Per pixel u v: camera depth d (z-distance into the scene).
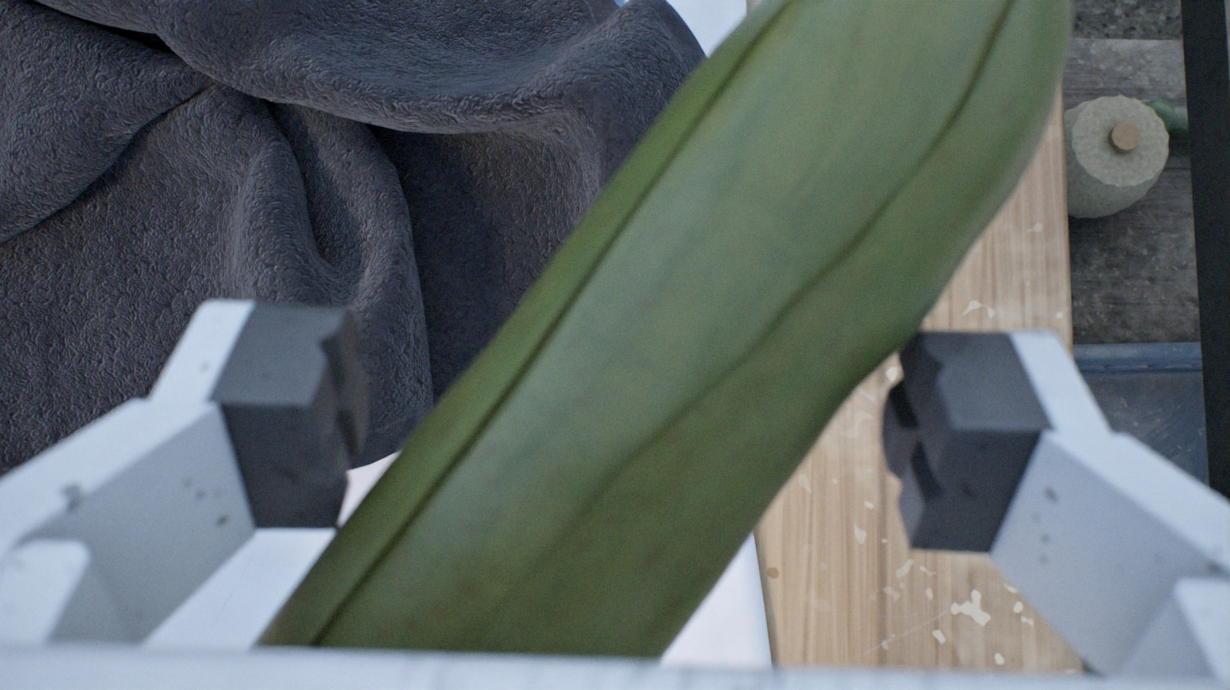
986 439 0.091
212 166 0.272
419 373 0.257
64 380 0.275
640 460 0.087
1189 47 0.393
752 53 0.092
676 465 0.088
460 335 0.273
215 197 0.276
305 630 0.094
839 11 0.088
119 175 0.283
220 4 0.252
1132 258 0.821
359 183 0.265
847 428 0.271
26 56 0.264
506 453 0.090
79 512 0.079
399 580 0.091
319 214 0.273
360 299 0.252
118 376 0.275
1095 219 0.828
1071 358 0.272
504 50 0.280
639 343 0.088
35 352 0.276
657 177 0.092
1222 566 0.077
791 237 0.086
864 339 0.091
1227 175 0.364
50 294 0.279
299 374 0.092
